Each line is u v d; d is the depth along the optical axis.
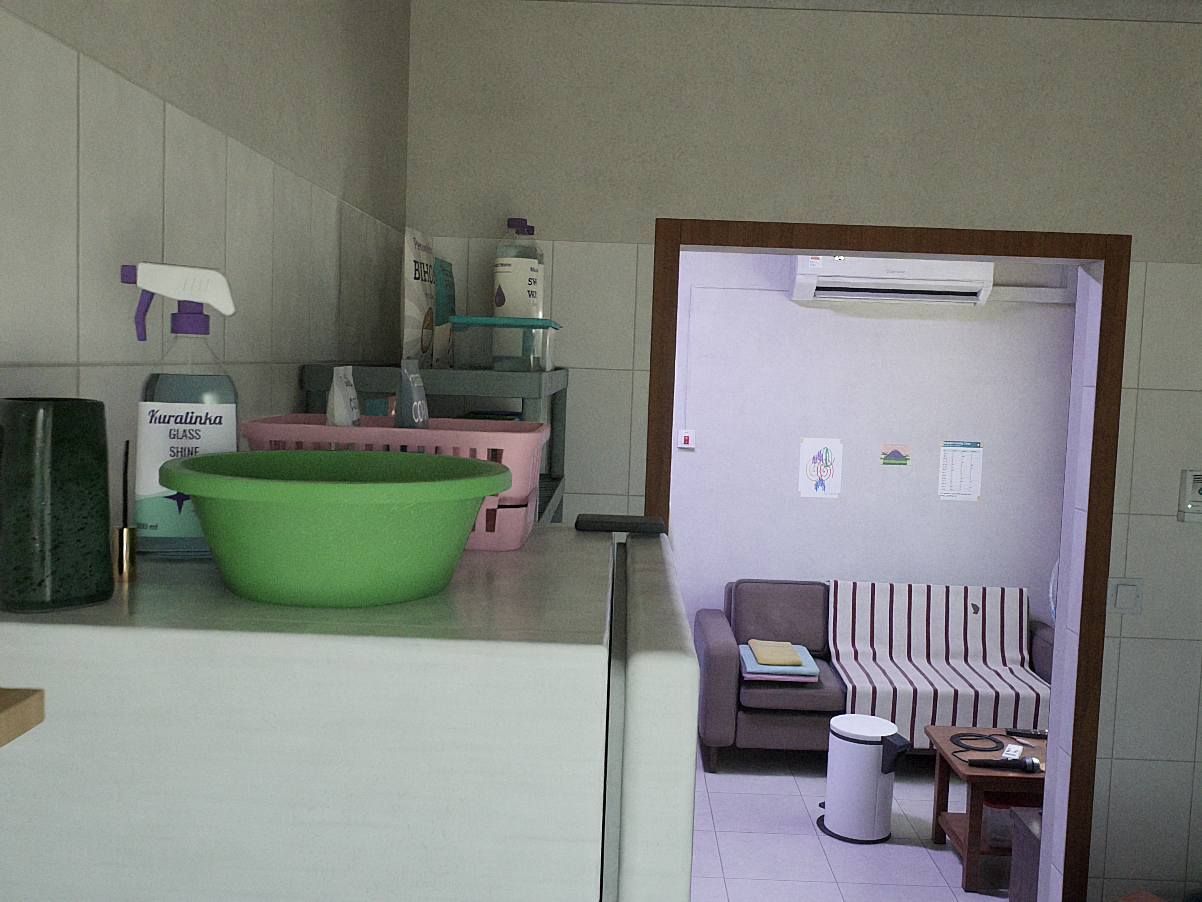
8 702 0.572
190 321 1.007
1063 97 2.634
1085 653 2.722
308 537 0.822
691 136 2.648
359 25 2.154
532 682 0.768
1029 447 5.642
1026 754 4.123
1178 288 2.663
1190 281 2.662
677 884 0.778
